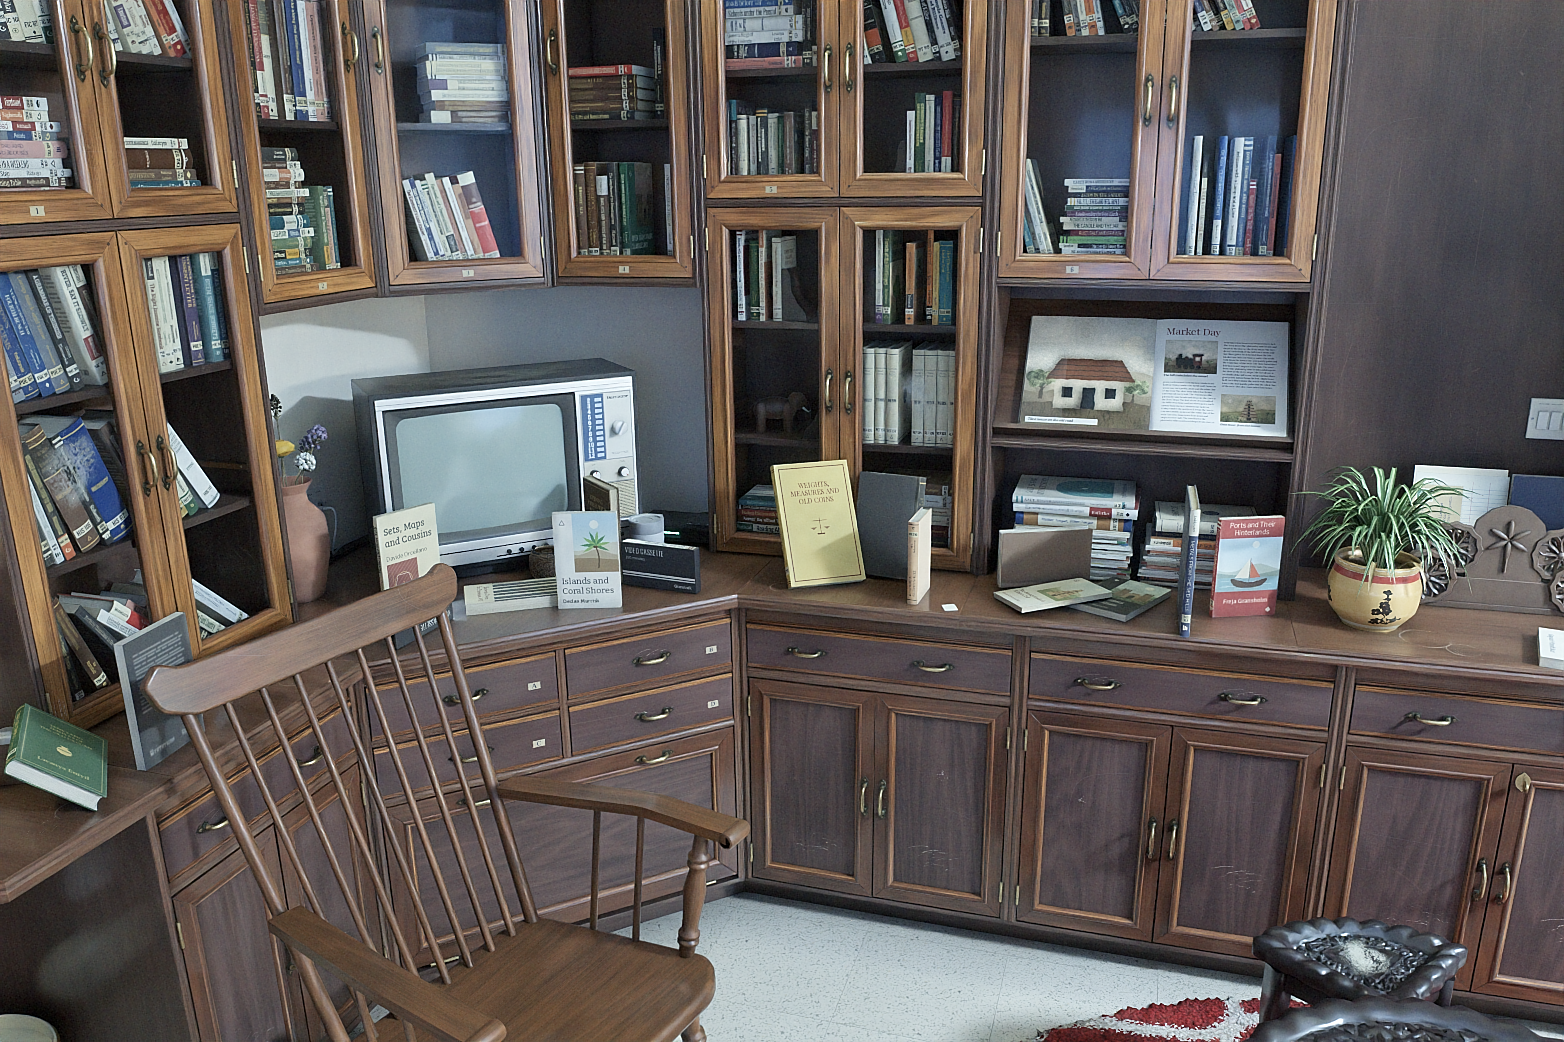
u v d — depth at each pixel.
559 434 2.794
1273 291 2.628
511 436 2.730
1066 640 2.487
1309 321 2.388
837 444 2.770
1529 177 2.416
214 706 1.815
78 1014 2.043
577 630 2.488
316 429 2.568
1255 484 2.753
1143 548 2.761
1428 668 2.239
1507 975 2.396
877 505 2.722
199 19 2.123
